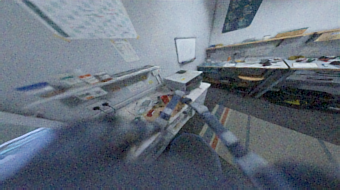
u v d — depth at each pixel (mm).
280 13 874
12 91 349
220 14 1191
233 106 1246
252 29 1087
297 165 119
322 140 704
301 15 808
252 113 1075
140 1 524
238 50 1352
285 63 953
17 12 288
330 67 670
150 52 746
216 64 1423
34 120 421
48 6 322
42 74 383
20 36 310
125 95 762
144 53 708
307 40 878
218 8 1161
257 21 1013
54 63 394
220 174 57
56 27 354
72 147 84
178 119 824
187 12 846
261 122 941
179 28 867
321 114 910
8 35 294
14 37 303
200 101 1059
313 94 942
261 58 1232
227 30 1265
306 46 909
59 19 351
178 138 772
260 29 1042
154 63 838
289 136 771
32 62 351
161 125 368
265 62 1001
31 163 69
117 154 128
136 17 548
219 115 1134
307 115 926
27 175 59
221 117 1098
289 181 114
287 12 844
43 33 340
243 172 224
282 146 714
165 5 650
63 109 493
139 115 633
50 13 331
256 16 991
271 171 143
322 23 769
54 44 370
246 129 898
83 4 377
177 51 996
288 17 860
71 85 427
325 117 874
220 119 1072
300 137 750
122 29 522
